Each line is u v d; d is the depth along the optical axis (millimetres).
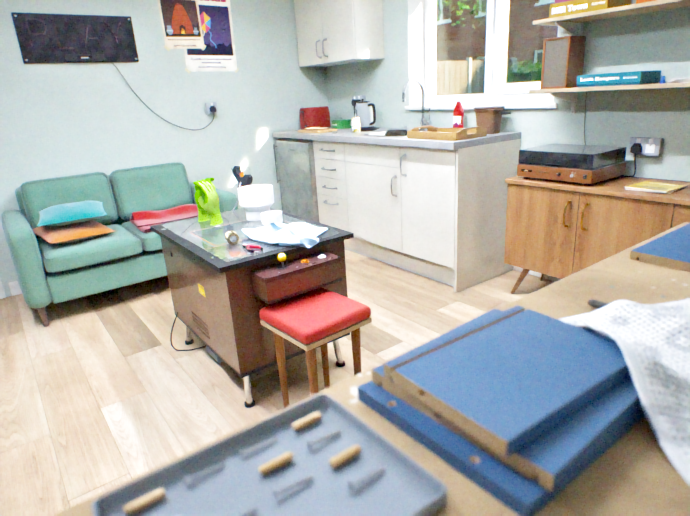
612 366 457
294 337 1684
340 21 3700
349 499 379
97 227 3026
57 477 1693
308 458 425
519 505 356
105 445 1839
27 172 3301
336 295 1917
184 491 397
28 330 2848
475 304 2834
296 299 1902
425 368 473
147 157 3737
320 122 4299
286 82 4283
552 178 2525
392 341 2474
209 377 2251
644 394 437
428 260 3140
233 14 3879
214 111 3902
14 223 2820
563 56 2513
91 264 2897
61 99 3322
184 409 2027
